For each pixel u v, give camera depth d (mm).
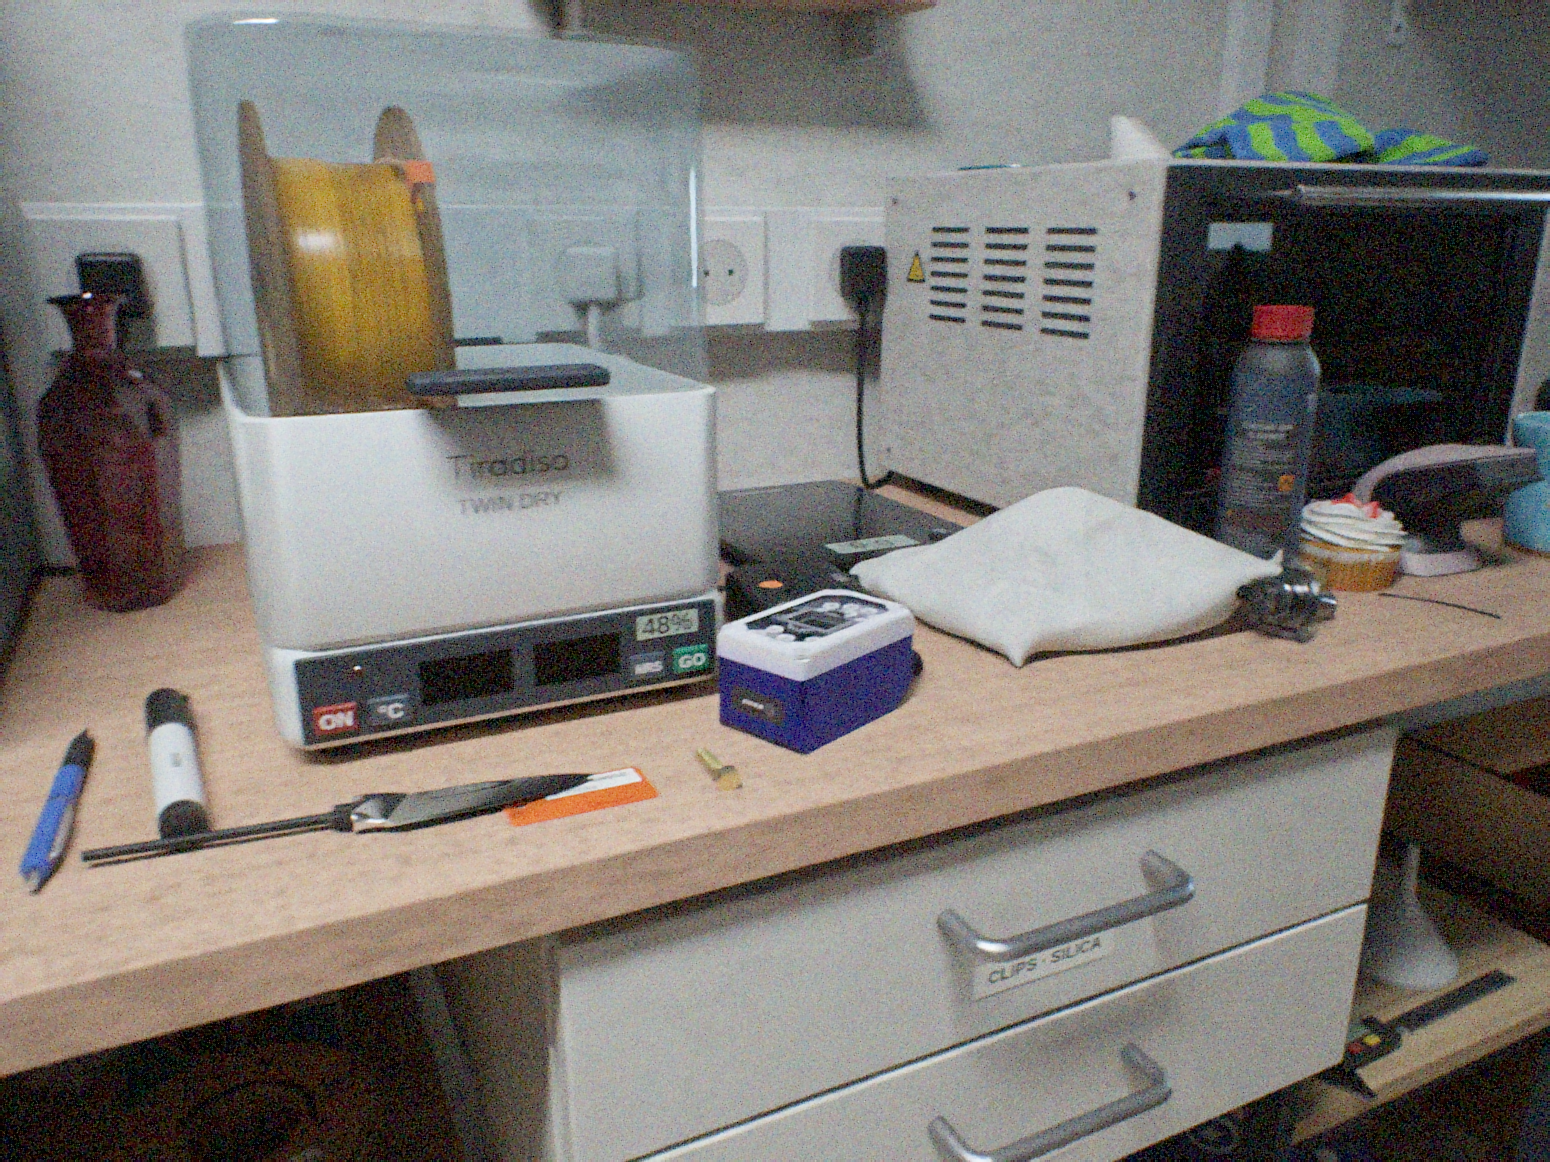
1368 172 756
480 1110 1083
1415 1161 1469
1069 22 1058
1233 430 725
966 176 867
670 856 446
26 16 729
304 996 396
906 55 996
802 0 890
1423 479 759
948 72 1018
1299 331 699
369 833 448
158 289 765
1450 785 1448
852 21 952
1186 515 765
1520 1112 1451
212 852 435
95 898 405
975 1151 545
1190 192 696
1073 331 783
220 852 435
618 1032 470
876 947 520
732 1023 495
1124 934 593
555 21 866
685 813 463
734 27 925
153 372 810
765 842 464
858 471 1084
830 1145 540
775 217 950
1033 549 660
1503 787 1413
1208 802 595
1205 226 708
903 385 982
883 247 967
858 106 989
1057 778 527
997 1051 573
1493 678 659
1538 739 1519
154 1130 598
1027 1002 574
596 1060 469
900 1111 554
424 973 1022
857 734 535
